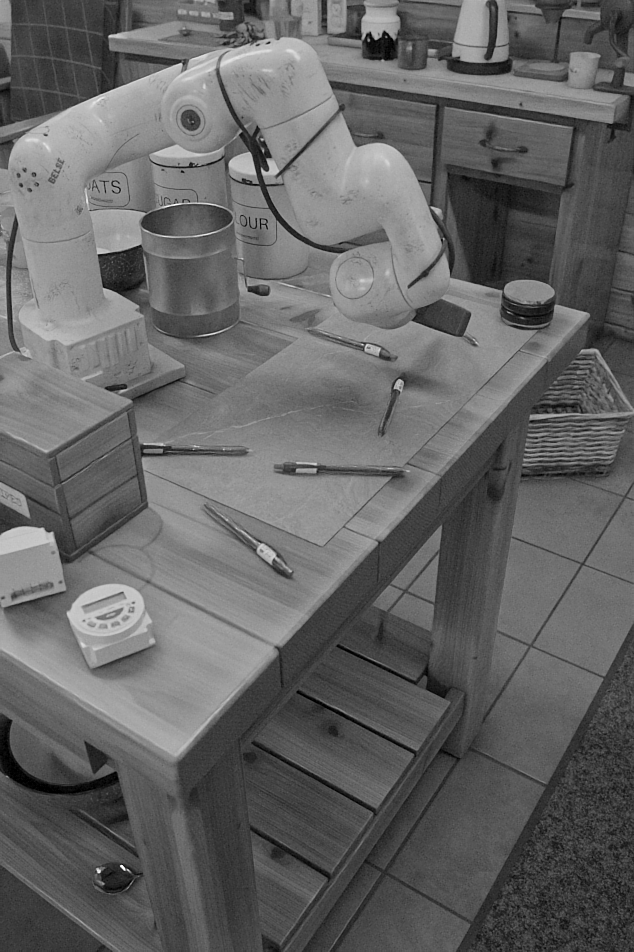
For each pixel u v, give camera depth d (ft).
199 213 3.998
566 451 7.839
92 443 2.651
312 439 3.278
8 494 2.777
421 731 4.962
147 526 2.896
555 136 7.481
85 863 4.341
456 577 4.823
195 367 3.718
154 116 3.269
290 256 4.354
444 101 7.943
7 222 4.425
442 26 8.699
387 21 8.130
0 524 2.913
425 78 7.812
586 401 8.538
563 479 7.982
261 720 3.005
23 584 2.576
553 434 7.687
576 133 7.435
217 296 3.856
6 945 4.701
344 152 2.827
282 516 2.924
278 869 4.312
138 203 4.783
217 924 3.168
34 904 4.888
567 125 7.414
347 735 4.947
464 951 4.652
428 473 3.112
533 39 8.280
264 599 2.624
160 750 2.206
